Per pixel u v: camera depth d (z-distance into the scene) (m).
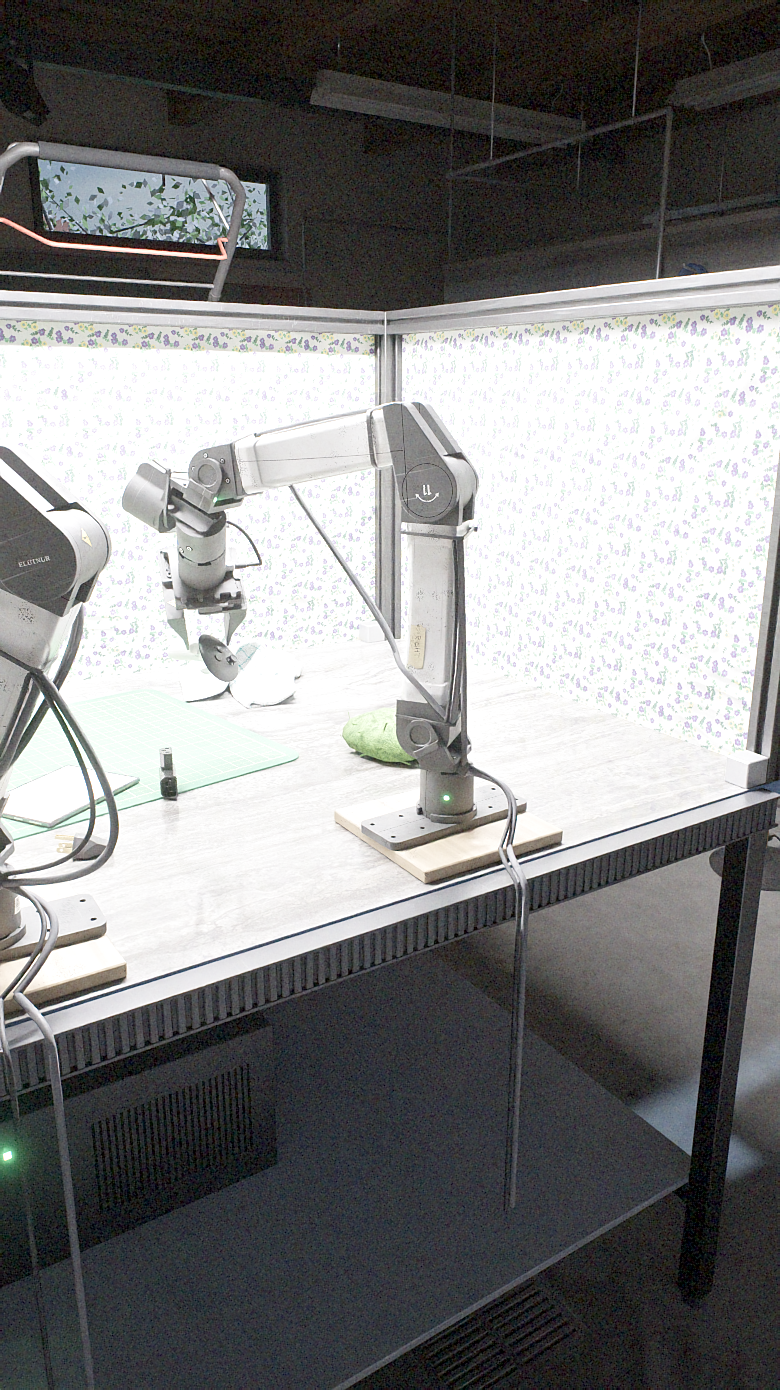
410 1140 1.605
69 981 0.837
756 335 1.258
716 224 3.317
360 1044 1.841
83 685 1.728
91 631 1.746
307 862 1.080
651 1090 2.070
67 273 5.552
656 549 1.451
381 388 1.913
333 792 1.270
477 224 7.190
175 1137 1.432
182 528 1.121
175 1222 1.444
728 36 4.992
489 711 1.596
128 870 1.060
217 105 5.498
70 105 5.587
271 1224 1.441
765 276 1.191
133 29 4.927
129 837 1.139
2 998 0.787
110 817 0.773
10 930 0.869
